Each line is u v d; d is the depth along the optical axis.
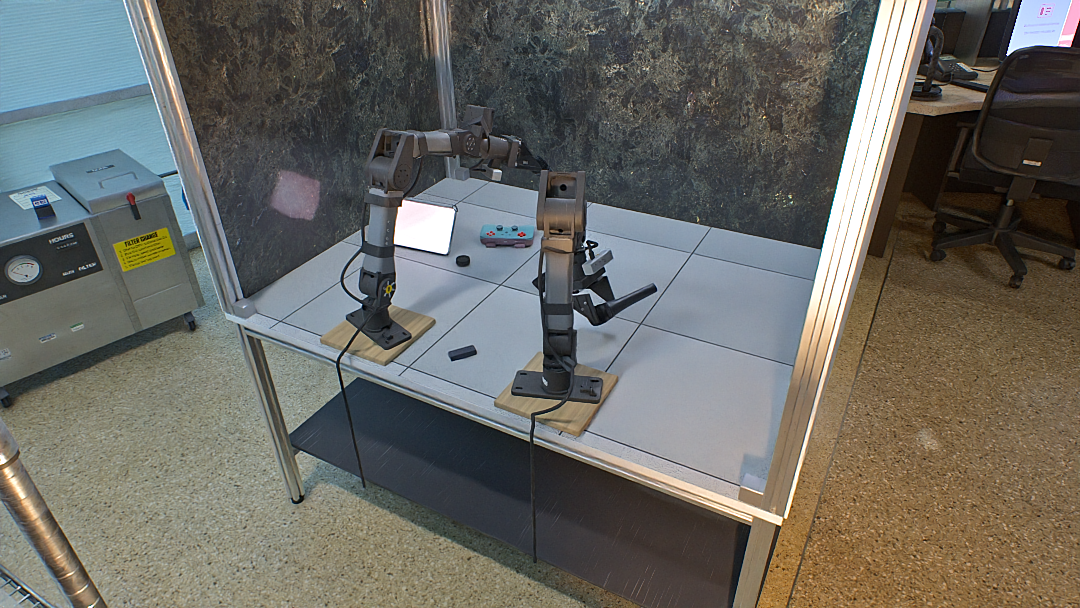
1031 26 3.140
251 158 1.718
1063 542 1.970
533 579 1.903
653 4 1.871
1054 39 3.195
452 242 2.059
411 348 1.614
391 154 1.539
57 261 2.474
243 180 1.713
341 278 1.553
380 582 1.905
